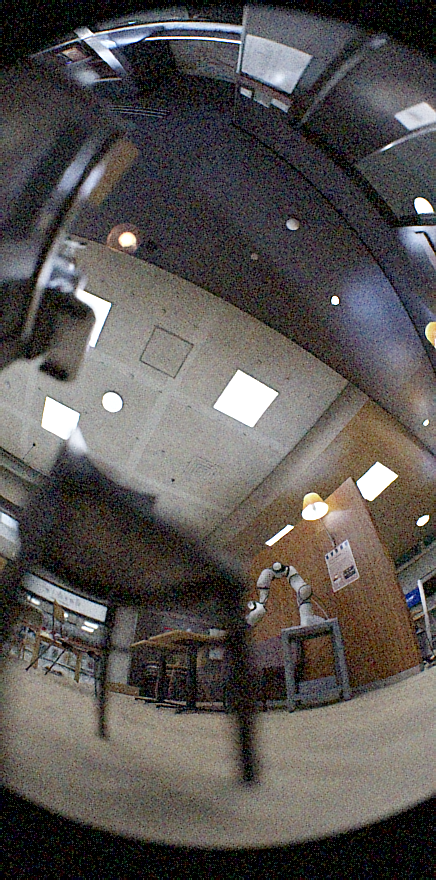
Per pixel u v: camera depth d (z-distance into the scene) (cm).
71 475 27.0
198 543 36.1
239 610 36.9
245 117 96.9
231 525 442.3
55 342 82.7
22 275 49.9
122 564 41.2
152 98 82.8
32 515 31.5
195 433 371.0
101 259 242.7
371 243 169.2
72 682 148.6
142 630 336.1
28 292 58.0
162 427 365.3
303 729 42.5
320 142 92.1
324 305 214.3
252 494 430.7
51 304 69.7
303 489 358.4
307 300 212.6
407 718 17.8
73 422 357.4
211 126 116.6
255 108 78.3
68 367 88.3
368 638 139.2
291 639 166.2
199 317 287.0
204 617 30.7
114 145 36.3
